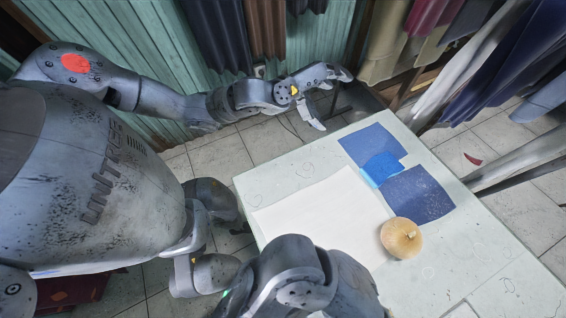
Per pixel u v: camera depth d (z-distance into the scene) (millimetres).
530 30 346
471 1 506
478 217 504
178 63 1065
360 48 1452
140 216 280
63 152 206
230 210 740
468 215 507
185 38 989
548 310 414
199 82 1195
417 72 1115
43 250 180
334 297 198
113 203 237
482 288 433
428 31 612
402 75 1545
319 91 1774
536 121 1592
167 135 1404
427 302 422
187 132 1452
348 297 201
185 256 500
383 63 772
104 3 772
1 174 170
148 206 300
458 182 550
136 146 295
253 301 181
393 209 515
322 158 590
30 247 173
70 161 208
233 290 193
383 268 453
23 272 170
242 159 1456
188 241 480
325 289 185
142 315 1027
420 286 436
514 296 426
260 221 505
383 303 422
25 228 171
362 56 1671
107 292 1076
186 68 1099
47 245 182
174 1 853
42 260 181
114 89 324
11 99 201
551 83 379
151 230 308
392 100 1352
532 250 1152
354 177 559
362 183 551
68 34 793
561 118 1604
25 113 198
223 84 1277
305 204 524
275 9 951
